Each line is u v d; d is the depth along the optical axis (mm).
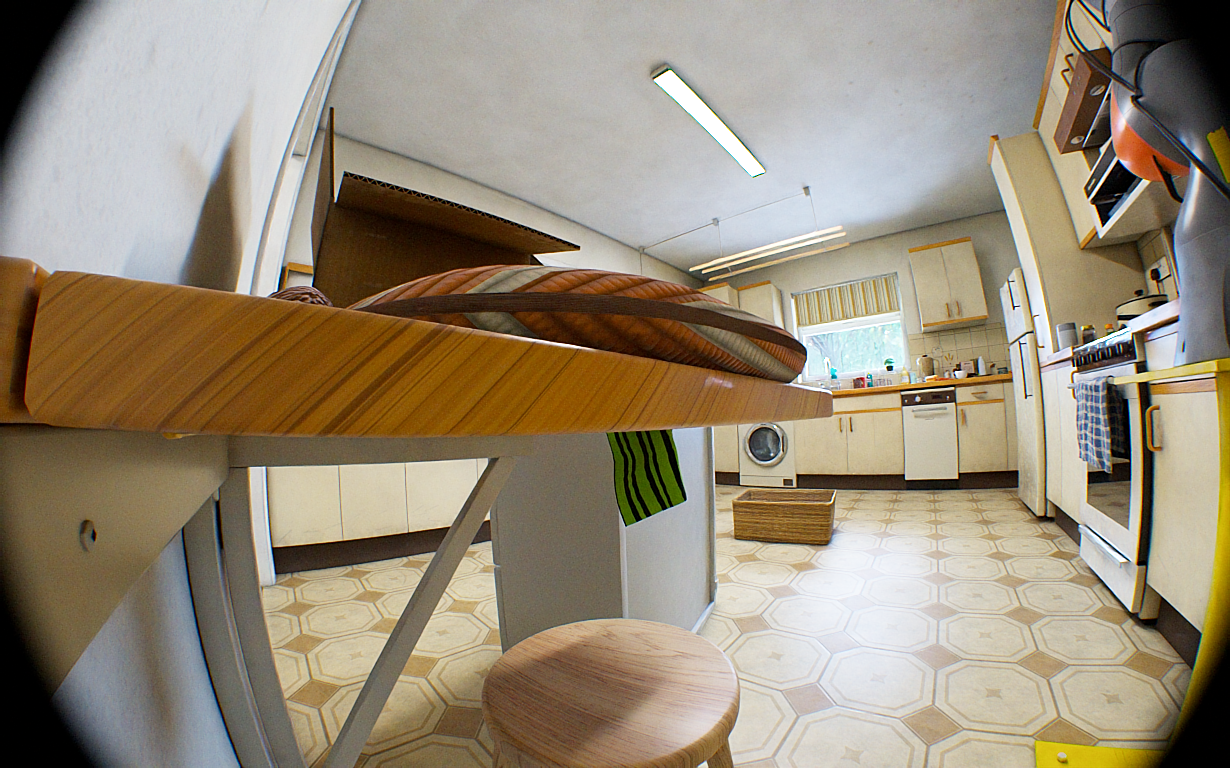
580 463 758
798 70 1610
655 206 3097
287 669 713
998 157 1467
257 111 299
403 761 521
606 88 1805
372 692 311
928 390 2668
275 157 550
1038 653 591
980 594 982
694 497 1198
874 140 2076
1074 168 1024
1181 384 419
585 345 120
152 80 83
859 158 2290
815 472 3291
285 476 1371
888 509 2310
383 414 57
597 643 405
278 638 842
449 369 66
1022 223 1398
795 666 869
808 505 1891
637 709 284
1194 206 180
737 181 2711
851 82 1630
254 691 223
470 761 558
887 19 1192
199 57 117
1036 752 331
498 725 253
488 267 123
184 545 209
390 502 1731
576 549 744
